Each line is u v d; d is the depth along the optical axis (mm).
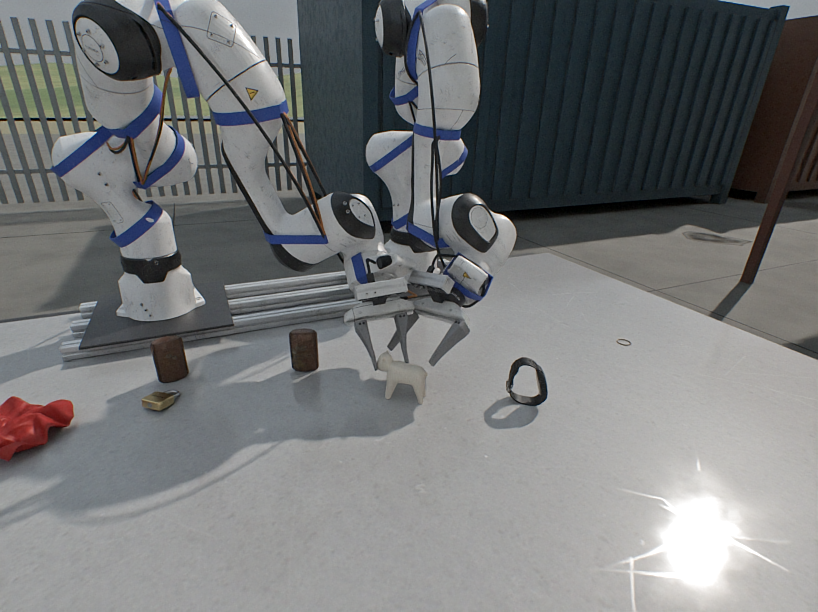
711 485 634
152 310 991
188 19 597
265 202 762
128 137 808
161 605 468
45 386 824
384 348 978
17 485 610
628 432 736
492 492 615
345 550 530
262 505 587
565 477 642
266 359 926
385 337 1025
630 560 525
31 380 840
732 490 626
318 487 617
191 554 522
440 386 848
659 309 1201
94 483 616
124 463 651
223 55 615
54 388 818
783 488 631
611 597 484
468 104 785
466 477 639
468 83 769
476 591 488
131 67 620
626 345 1011
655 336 1055
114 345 936
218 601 473
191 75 631
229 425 733
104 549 525
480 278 778
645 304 1231
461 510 586
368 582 495
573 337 1042
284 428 729
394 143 1107
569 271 1474
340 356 943
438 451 686
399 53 855
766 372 916
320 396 811
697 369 922
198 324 986
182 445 688
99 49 600
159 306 994
